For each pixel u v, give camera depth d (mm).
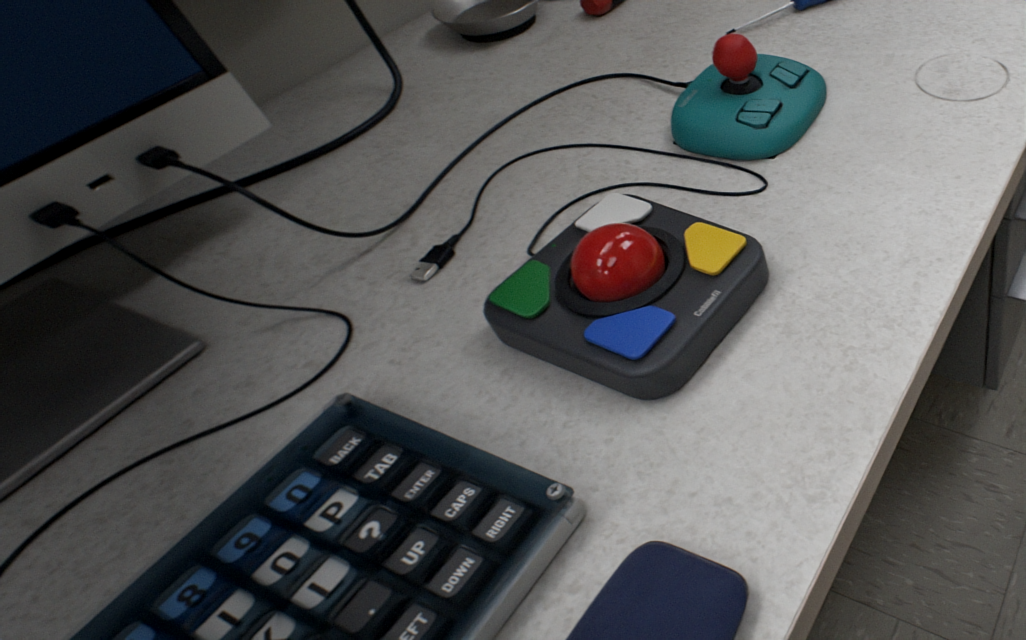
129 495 404
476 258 528
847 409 415
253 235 564
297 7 720
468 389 443
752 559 356
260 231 567
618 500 384
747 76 618
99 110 461
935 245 508
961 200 541
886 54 704
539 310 440
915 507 1126
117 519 394
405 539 366
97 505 401
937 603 1022
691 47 739
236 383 458
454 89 708
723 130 586
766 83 626
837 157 589
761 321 467
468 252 533
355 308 499
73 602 363
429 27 811
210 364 471
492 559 356
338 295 509
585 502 384
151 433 434
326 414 415
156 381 457
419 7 832
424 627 324
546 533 355
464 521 359
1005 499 1126
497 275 514
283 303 507
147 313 508
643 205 504
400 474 383
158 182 494
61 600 364
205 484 406
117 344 475
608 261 436
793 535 364
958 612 1012
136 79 474
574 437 413
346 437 400
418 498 370
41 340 482
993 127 606
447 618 328
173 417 442
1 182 427
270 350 476
